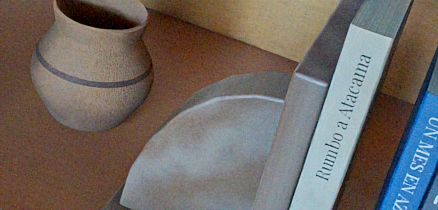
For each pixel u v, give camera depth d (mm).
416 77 739
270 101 452
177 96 677
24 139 589
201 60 734
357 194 618
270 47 774
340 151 386
